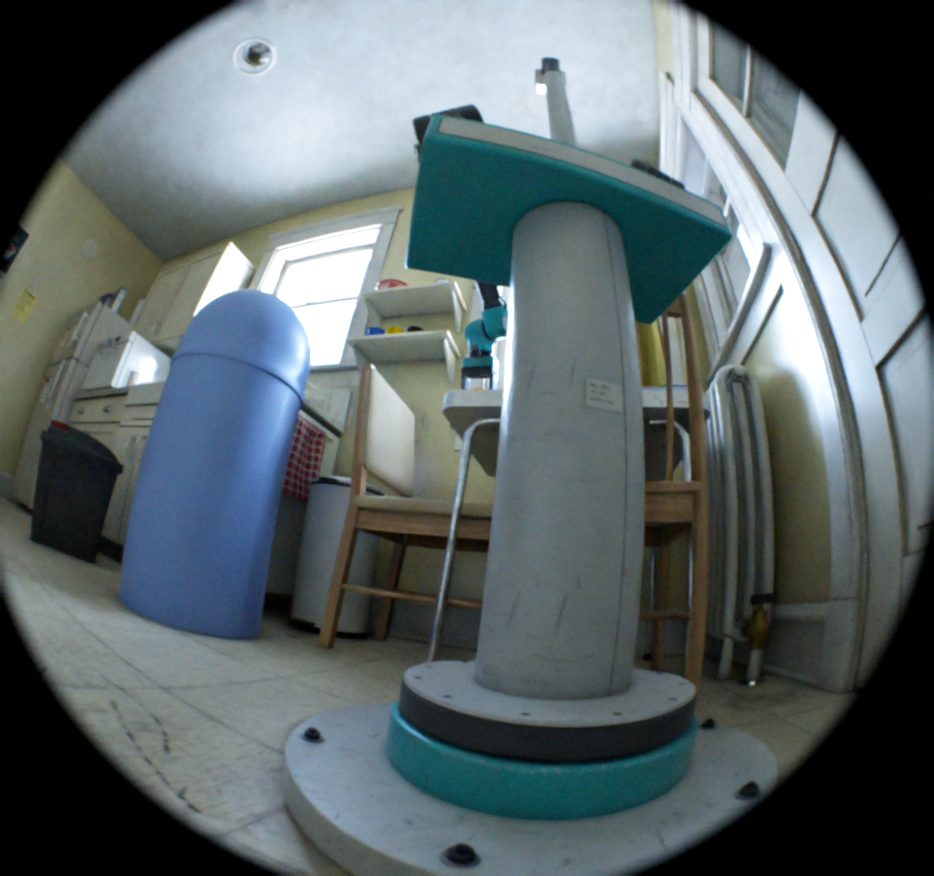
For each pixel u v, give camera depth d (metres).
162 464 0.935
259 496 1.075
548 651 0.348
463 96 1.994
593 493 0.396
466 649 1.525
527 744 0.258
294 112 2.091
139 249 3.169
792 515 0.887
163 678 0.460
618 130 2.047
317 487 1.551
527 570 0.388
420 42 1.630
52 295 2.264
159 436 0.971
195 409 0.993
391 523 1.224
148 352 2.297
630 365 0.465
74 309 2.539
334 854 0.175
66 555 1.095
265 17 1.337
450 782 0.258
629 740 0.251
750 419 1.117
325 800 0.221
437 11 1.419
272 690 0.597
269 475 1.119
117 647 0.494
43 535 1.043
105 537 1.561
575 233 0.516
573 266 0.495
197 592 0.871
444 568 1.047
